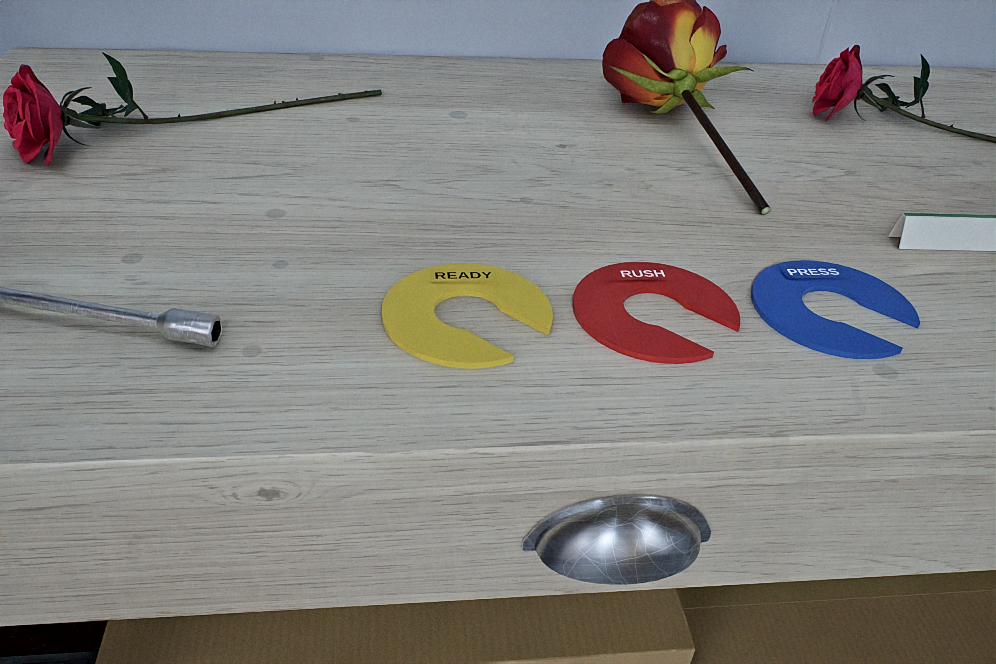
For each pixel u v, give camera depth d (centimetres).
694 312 45.2
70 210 49.8
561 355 41.5
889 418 39.2
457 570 46.1
